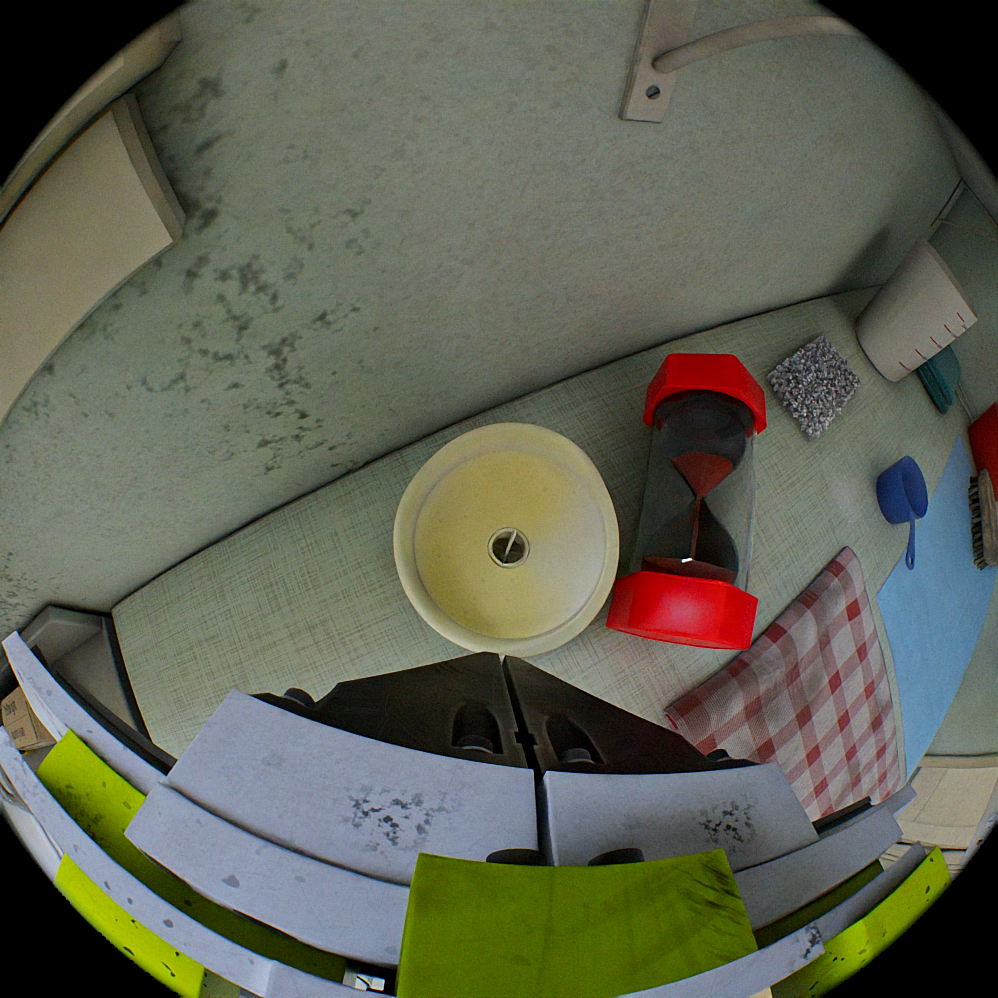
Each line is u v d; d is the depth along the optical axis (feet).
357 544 0.817
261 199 0.266
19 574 0.356
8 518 0.268
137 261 0.196
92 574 0.573
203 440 0.524
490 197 0.405
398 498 0.850
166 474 0.526
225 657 0.722
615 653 0.779
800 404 0.944
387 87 0.213
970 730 1.114
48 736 0.430
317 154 0.253
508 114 0.292
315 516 0.829
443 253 0.464
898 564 0.862
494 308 0.620
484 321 0.641
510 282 0.576
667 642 0.788
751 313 1.099
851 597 0.784
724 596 0.546
